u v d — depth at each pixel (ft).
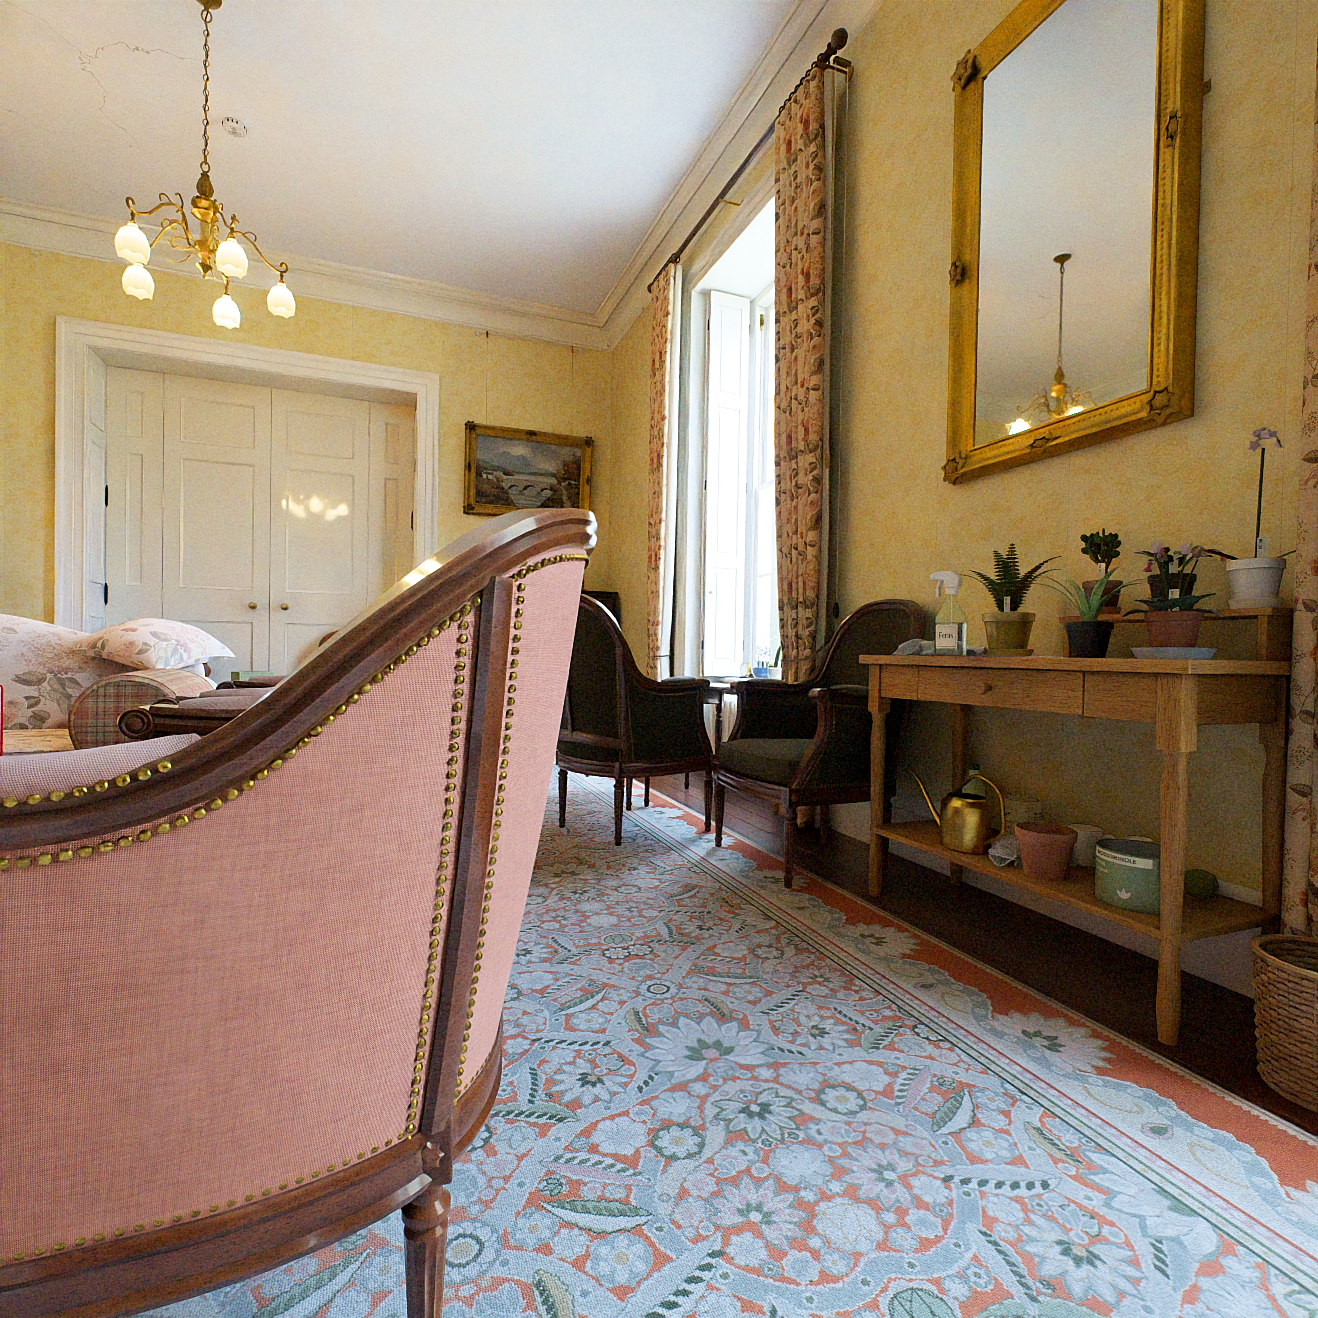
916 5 8.819
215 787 1.673
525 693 2.257
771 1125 3.703
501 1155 3.448
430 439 18.719
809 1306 2.677
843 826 9.888
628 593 18.904
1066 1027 4.746
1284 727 4.894
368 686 1.835
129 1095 1.688
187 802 1.659
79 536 16.038
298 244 16.480
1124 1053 4.444
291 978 1.813
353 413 19.145
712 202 14.074
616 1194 3.213
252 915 1.751
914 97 8.834
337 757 1.818
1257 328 5.328
